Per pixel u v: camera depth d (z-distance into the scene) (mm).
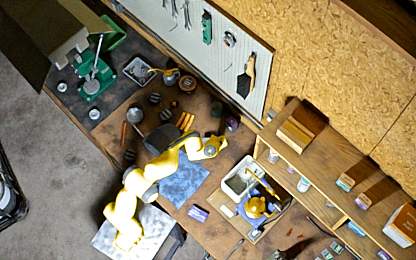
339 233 2426
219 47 2556
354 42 1698
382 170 2202
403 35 1526
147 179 2446
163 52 3320
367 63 1727
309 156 2240
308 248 2816
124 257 2932
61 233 3799
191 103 3192
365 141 2143
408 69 1562
